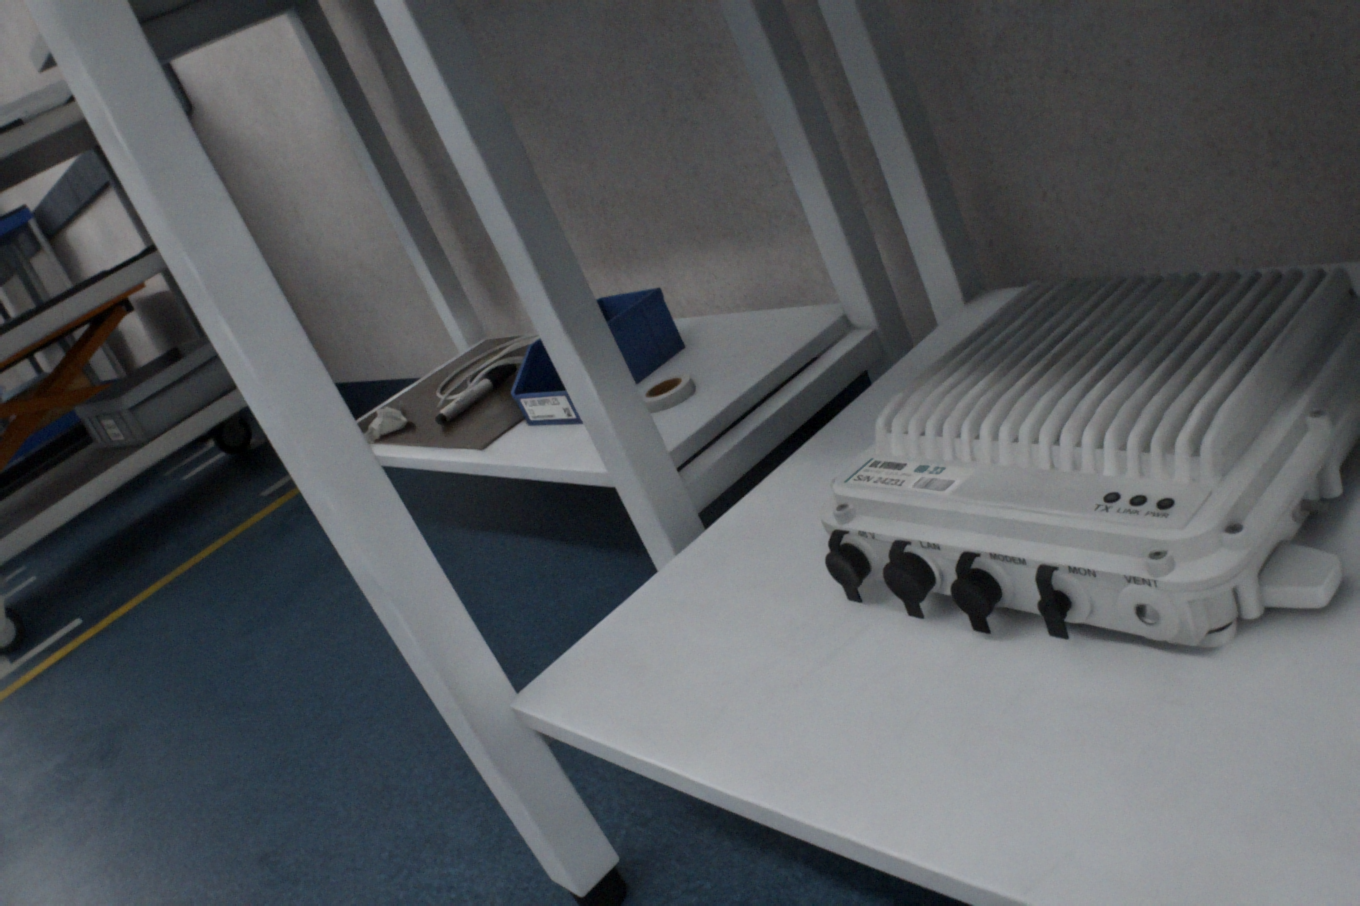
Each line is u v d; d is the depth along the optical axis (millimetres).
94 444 2509
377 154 1583
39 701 1661
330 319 2230
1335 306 542
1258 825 382
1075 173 923
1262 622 476
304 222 2056
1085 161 910
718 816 802
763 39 970
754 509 795
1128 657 496
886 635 593
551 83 1332
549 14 1262
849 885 690
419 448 1305
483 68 784
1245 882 364
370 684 1233
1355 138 740
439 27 759
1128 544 475
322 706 1232
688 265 1353
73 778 1335
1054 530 506
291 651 1414
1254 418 489
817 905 686
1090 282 685
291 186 2008
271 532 1944
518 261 829
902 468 607
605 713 637
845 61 924
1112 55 838
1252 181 816
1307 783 388
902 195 966
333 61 1530
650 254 1392
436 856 894
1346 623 450
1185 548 454
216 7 1418
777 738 553
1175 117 831
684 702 615
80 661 1754
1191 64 797
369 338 2145
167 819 1136
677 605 716
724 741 568
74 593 2174
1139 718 459
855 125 1057
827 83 1051
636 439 889
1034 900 399
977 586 528
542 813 711
